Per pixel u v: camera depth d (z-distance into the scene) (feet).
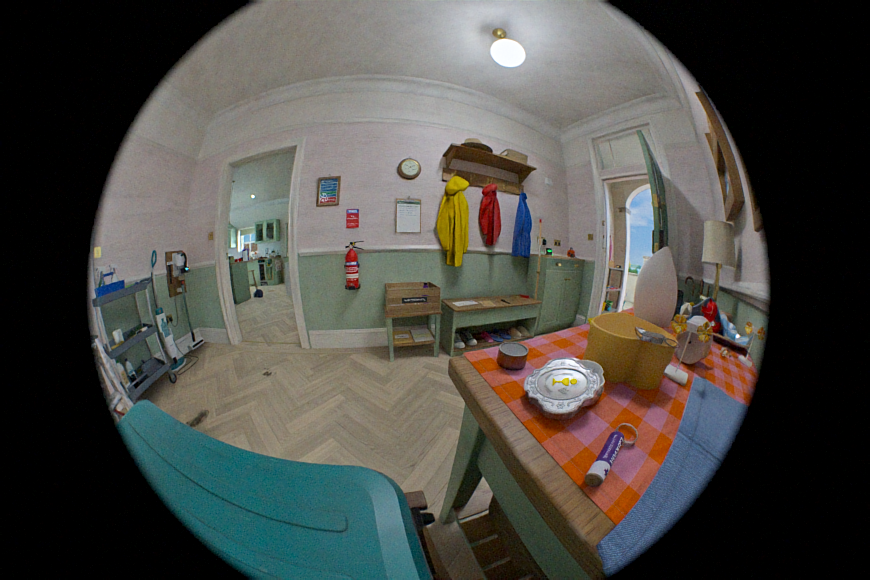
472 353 0.798
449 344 5.532
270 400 2.872
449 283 6.226
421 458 2.257
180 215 2.592
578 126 4.691
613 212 8.174
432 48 2.494
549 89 3.339
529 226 6.032
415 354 5.593
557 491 0.180
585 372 0.419
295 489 0.277
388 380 4.303
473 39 1.985
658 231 1.998
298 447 2.022
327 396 3.472
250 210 14.962
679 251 2.339
